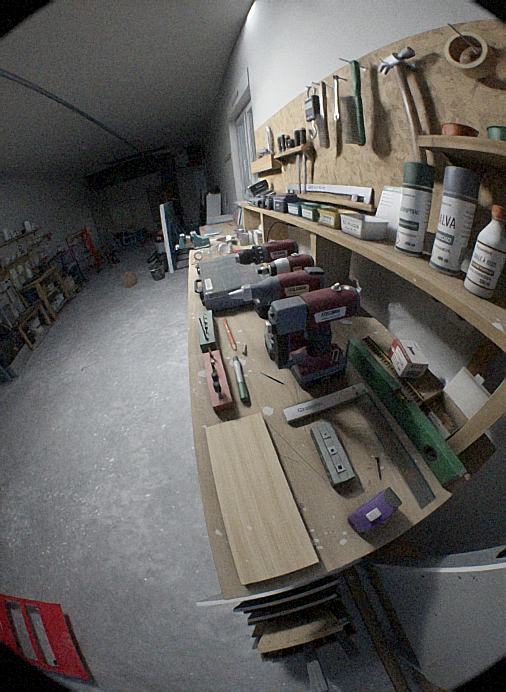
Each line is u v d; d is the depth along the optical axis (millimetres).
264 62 715
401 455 341
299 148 696
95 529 772
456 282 294
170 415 1437
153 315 2546
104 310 2854
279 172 1078
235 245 1506
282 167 963
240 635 413
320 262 714
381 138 394
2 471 869
